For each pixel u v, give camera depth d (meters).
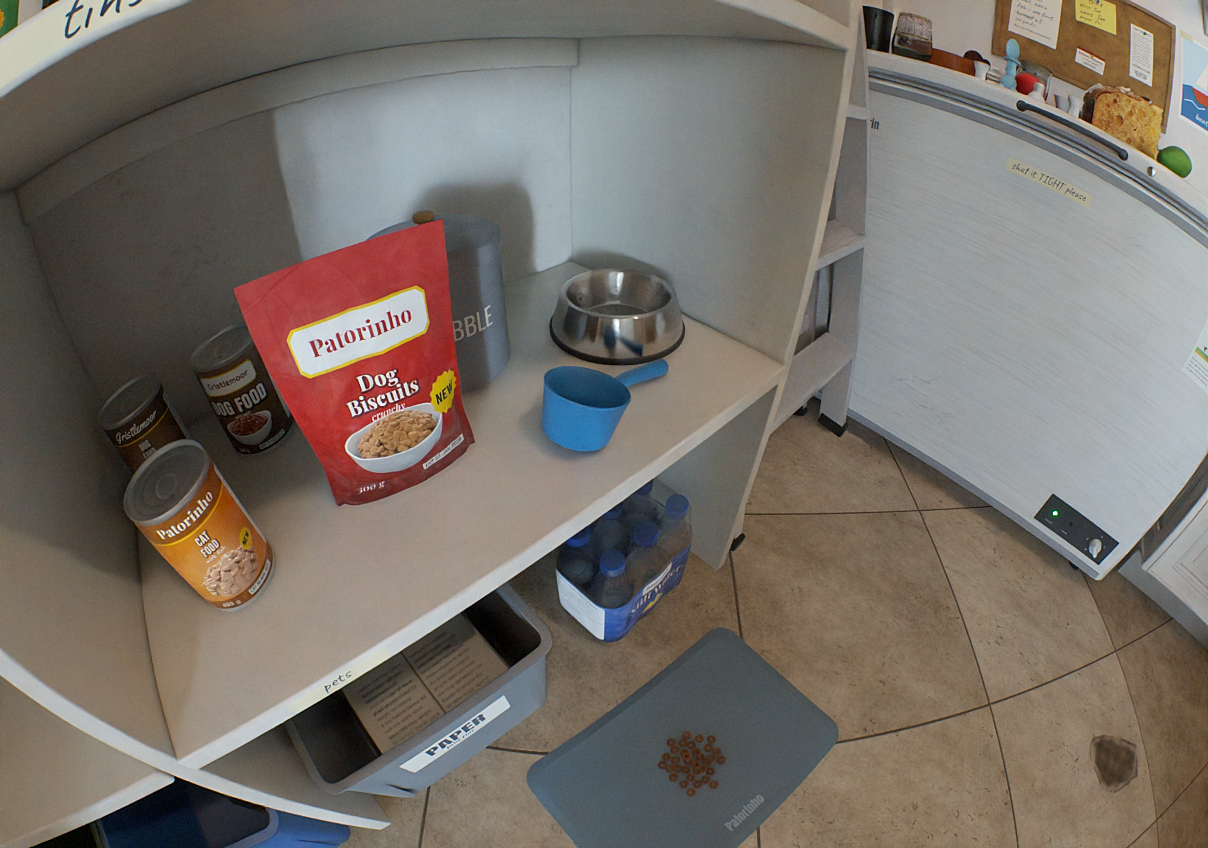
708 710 0.615
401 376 0.310
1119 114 0.401
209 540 0.232
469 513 0.355
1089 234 0.492
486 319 0.438
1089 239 0.496
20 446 0.146
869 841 0.429
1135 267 0.440
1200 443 0.399
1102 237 0.474
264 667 0.239
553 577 0.795
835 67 0.319
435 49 0.395
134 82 0.113
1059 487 0.697
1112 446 0.576
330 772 0.356
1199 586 0.448
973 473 0.859
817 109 0.354
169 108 0.241
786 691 0.631
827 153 0.370
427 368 0.327
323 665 0.249
